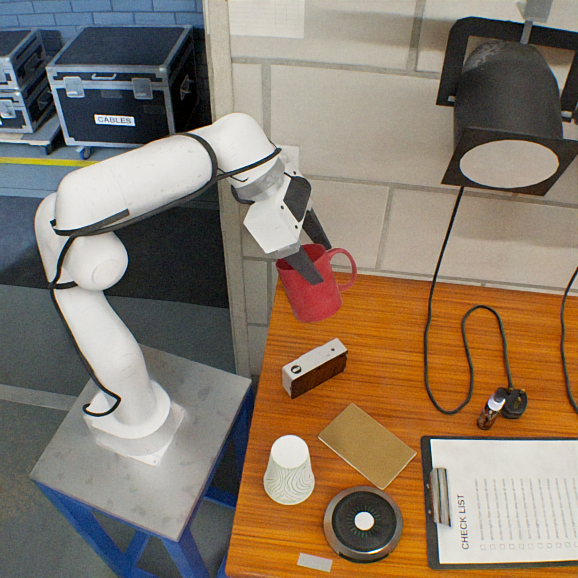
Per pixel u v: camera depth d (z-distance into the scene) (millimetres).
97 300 915
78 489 989
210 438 1063
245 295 1327
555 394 1019
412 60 861
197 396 1122
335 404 1009
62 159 2958
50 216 750
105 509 967
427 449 949
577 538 837
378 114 940
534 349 1086
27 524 1718
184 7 2766
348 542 828
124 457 1034
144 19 2836
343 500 872
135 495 986
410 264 1188
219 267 2446
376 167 1021
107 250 714
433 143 967
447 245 1136
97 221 669
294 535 857
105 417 1004
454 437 963
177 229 2595
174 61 2573
